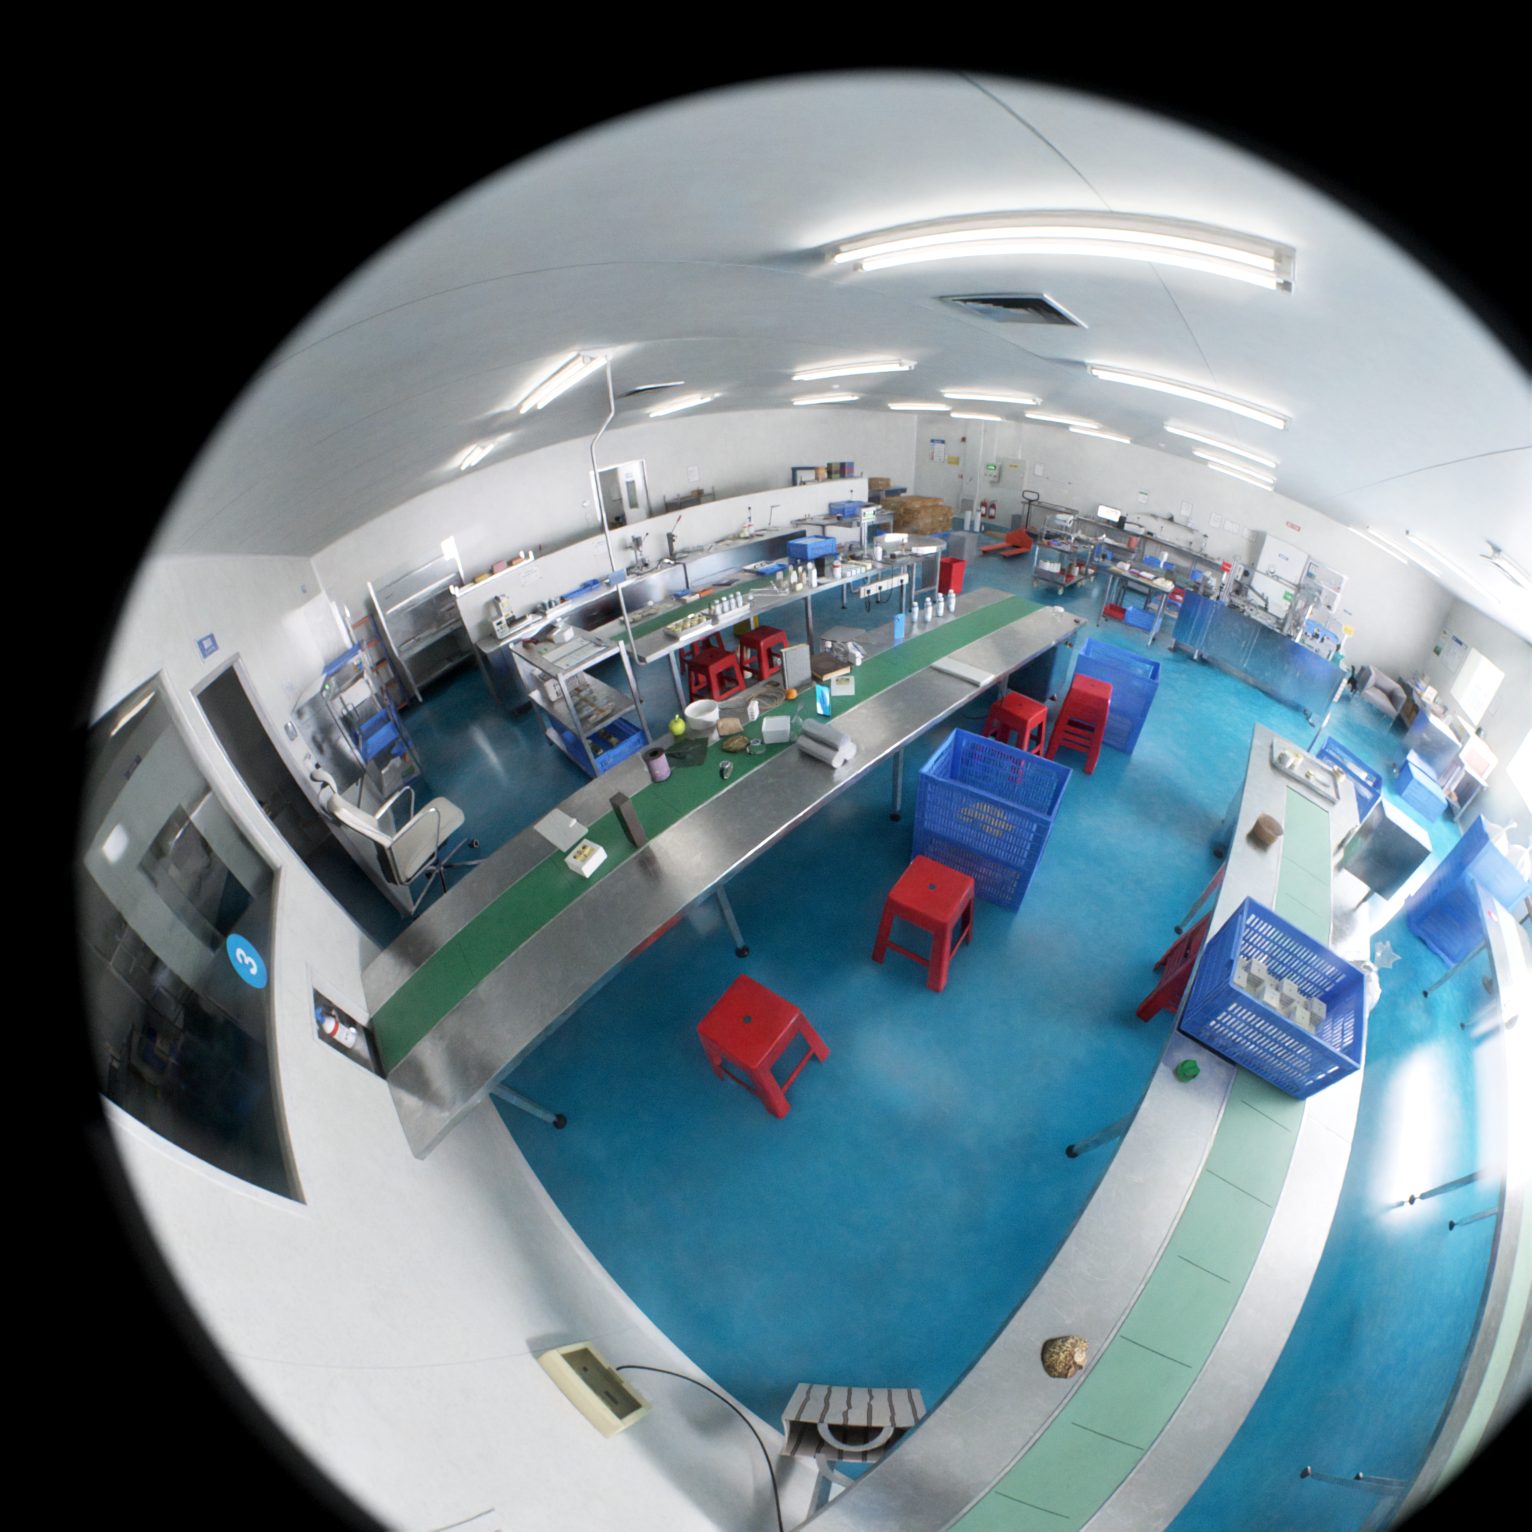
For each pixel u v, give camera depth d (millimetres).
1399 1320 866
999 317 1168
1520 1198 565
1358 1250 1223
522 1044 1173
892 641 2815
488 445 2150
